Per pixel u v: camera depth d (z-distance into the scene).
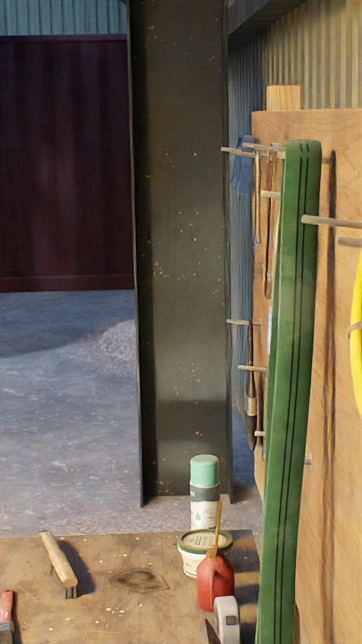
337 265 1.333
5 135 11.024
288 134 1.728
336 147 1.319
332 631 1.441
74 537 2.451
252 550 2.359
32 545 2.410
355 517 1.263
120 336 8.453
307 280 1.339
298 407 1.358
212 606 2.040
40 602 2.126
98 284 11.300
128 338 8.404
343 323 1.304
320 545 1.521
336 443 1.374
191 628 2.007
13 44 10.828
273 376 1.404
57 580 2.197
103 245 11.241
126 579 2.223
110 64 10.942
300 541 1.717
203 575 2.064
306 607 1.671
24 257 11.227
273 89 2.154
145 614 2.067
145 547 2.386
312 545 1.594
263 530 1.392
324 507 1.479
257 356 2.275
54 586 2.197
